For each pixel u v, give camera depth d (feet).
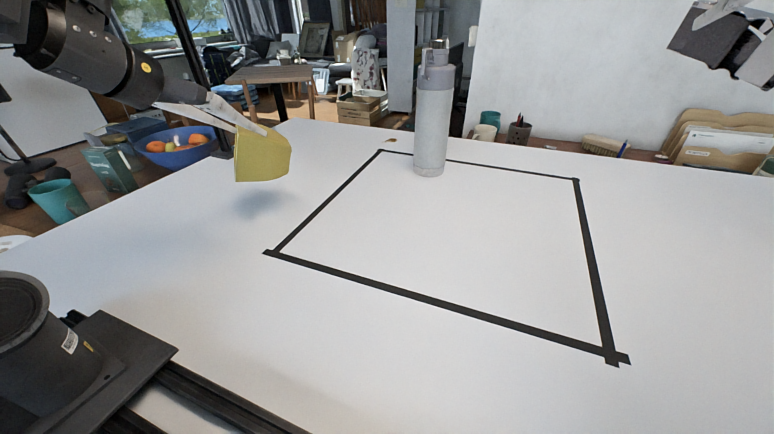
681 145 3.299
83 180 3.124
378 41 15.658
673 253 1.524
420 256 1.525
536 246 1.579
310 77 8.173
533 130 4.124
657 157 3.413
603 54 3.396
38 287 0.750
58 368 0.831
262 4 18.443
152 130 3.627
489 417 0.925
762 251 1.530
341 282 1.386
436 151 2.098
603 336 1.146
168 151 3.041
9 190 2.653
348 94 12.204
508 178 2.205
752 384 0.998
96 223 1.791
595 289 1.335
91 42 0.840
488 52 3.802
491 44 3.742
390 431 0.897
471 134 4.221
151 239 1.661
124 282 1.400
